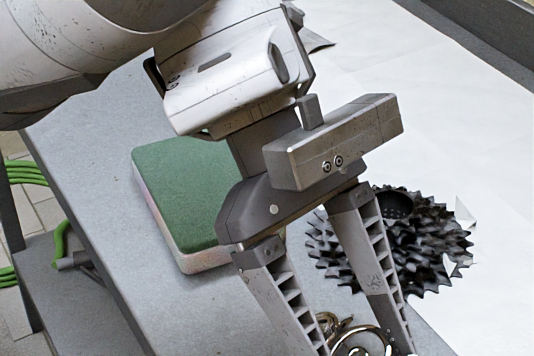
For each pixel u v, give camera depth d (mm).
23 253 1600
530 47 859
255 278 505
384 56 896
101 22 408
